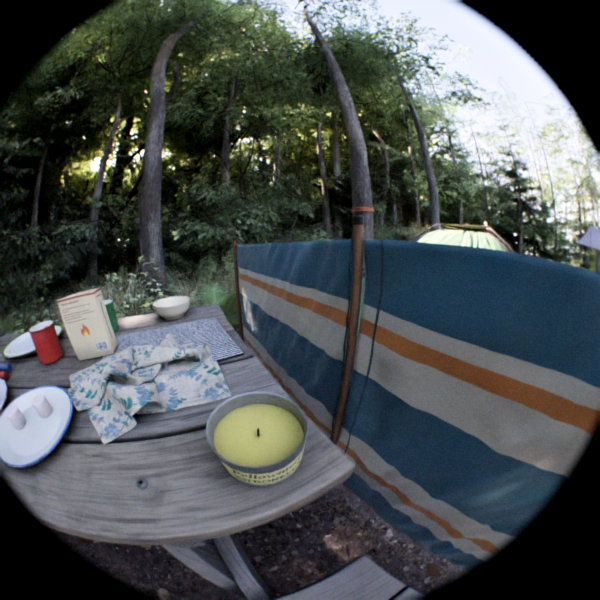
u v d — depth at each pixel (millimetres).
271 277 827
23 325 1175
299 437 151
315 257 557
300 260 613
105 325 312
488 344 181
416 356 299
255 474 110
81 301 269
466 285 214
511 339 149
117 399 180
